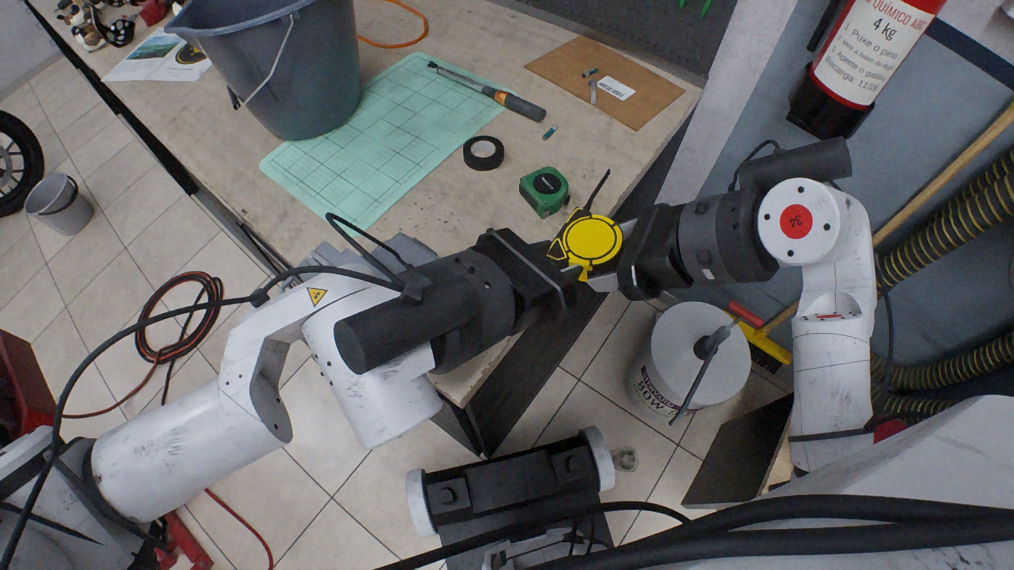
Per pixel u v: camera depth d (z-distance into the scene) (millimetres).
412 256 546
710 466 1220
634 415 1388
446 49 906
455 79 826
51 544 157
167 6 1090
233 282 1569
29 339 1369
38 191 1526
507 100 776
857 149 747
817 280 348
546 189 655
